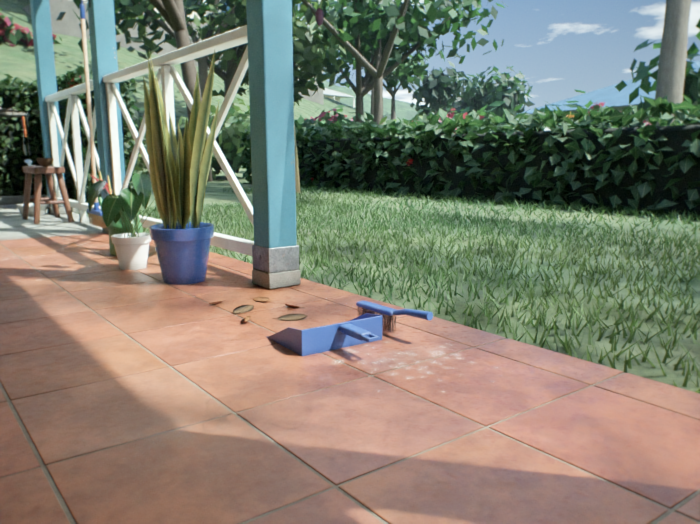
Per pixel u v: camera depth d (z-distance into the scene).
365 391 1.273
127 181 3.569
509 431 1.087
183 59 2.773
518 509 0.849
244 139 10.856
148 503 0.868
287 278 2.267
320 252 3.097
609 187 5.594
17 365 1.440
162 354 1.515
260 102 2.150
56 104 4.991
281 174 2.203
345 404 1.208
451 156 7.099
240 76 2.341
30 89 6.328
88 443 1.050
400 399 1.231
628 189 5.388
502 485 0.911
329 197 7.019
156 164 2.287
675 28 6.690
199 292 2.196
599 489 0.899
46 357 1.496
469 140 6.836
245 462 0.982
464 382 1.321
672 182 5.018
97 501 0.874
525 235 3.659
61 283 2.359
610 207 5.482
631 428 1.097
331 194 7.780
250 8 2.136
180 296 2.134
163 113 2.205
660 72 6.823
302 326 1.756
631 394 1.251
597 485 0.910
